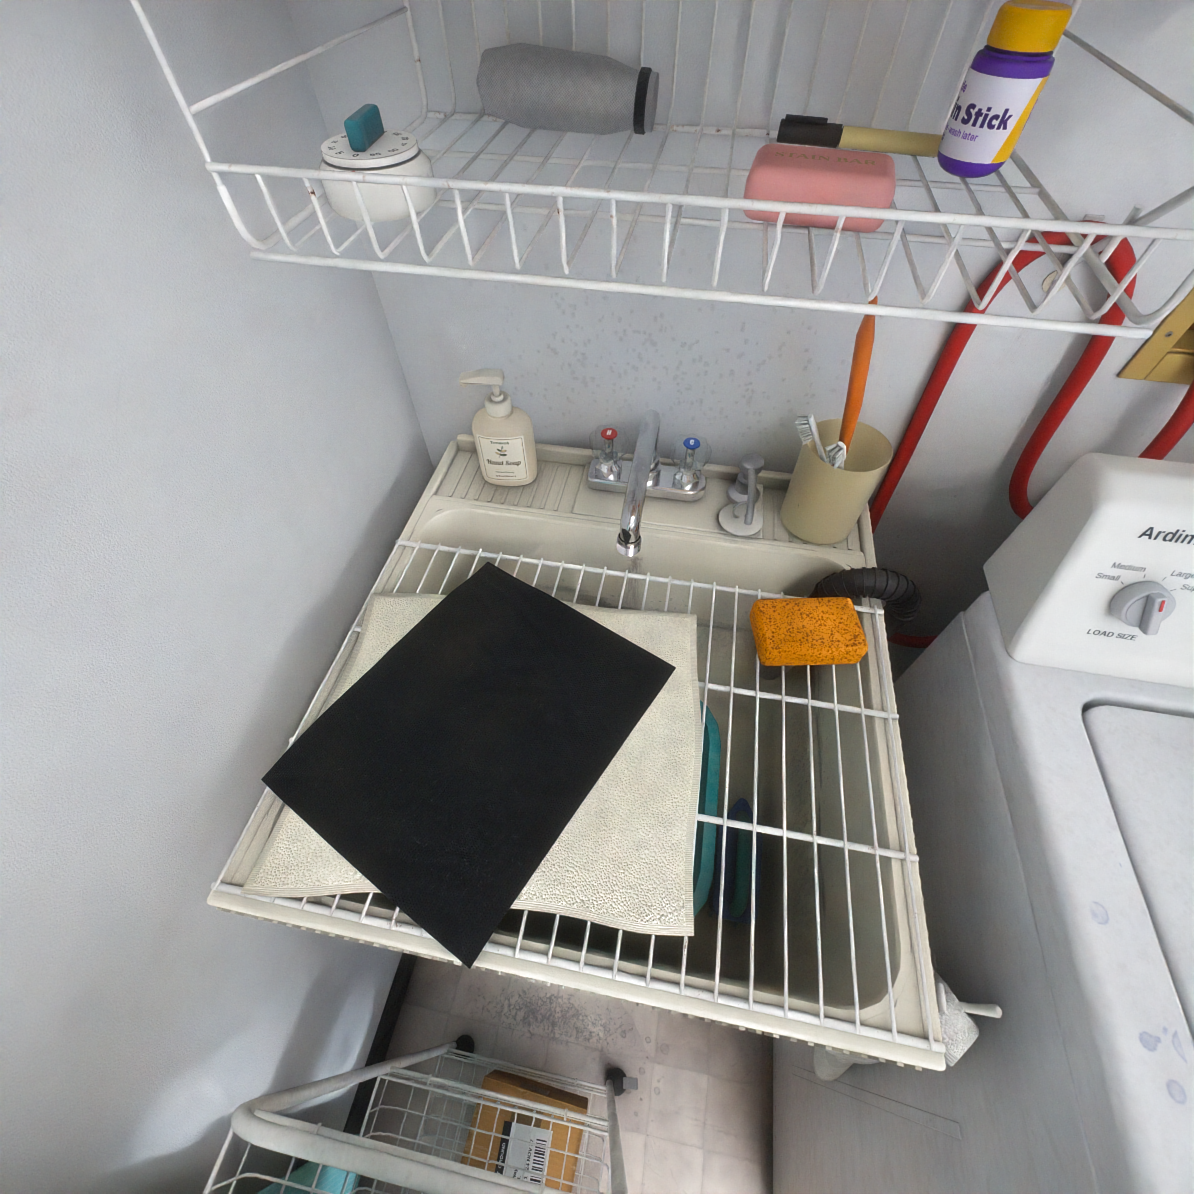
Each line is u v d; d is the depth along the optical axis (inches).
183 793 19.38
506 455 27.49
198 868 20.59
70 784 15.44
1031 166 18.63
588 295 24.76
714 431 29.23
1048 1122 15.89
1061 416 24.14
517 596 24.24
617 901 17.37
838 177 12.89
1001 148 14.97
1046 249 13.24
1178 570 18.25
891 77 17.56
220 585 19.64
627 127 17.87
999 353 23.55
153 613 17.20
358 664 22.32
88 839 16.20
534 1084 37.18
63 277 13.46
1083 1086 14.85
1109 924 15.92
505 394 26.14
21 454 13.15
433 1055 34.76
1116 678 20.54
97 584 15.36
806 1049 34.74
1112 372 23.33
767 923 28.46
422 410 31.67
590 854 18.17
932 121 18.20
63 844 15.50
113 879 17.19
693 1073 41.13
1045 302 11.19
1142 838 17.31
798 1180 32.95
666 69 18.36
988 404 25.39
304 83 20.05
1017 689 20.35
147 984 19.06
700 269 23.06
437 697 21.46
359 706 21.19
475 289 25.48
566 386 28.69
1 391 12.59
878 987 16.88
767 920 28.54
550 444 31.95
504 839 18.40
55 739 14.87
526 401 29.88
